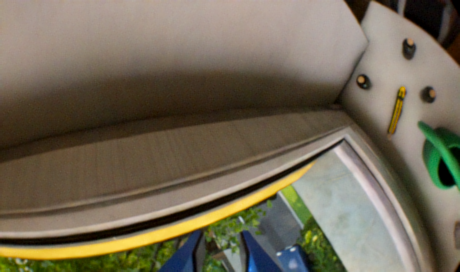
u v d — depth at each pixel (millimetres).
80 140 125
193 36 132
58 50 72
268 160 156
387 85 257
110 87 128
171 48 132
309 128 217
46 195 63
